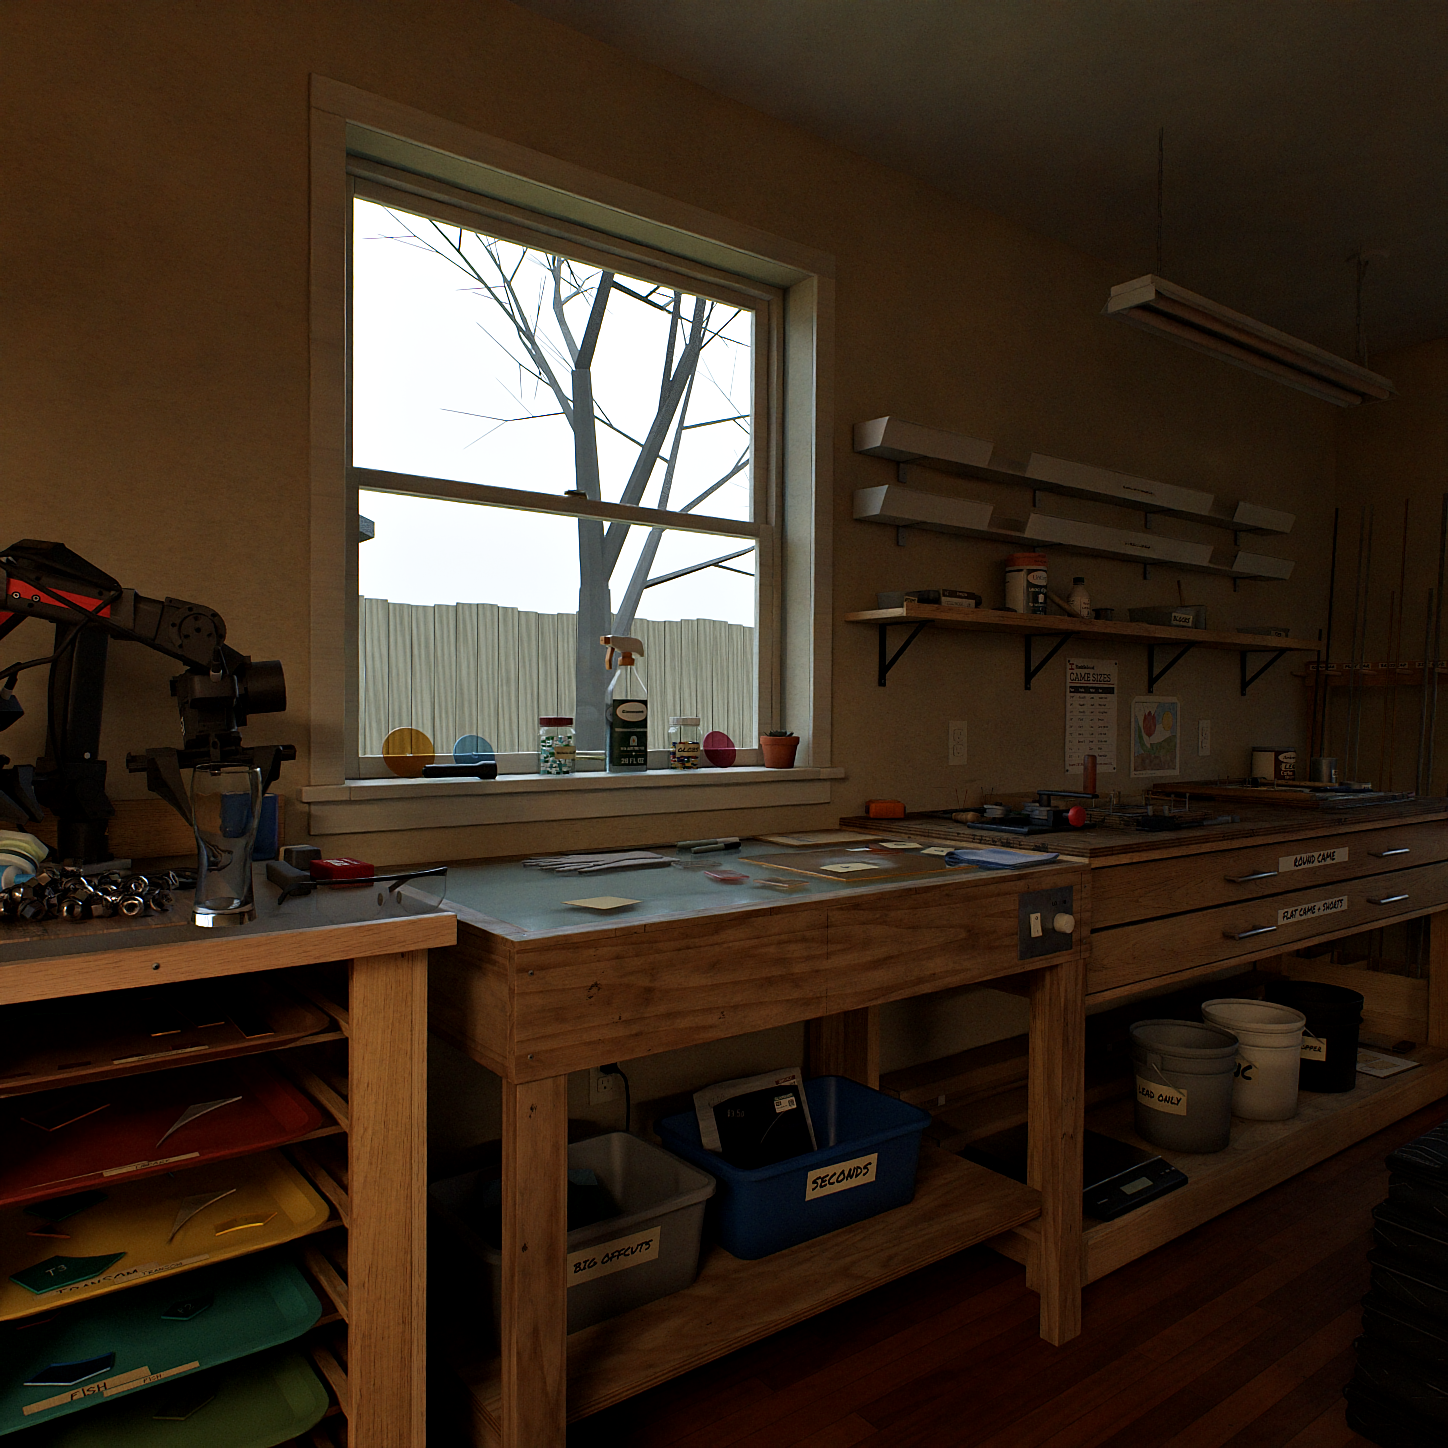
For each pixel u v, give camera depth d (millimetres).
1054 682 3055
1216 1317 2042
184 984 1433
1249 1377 1858
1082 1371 1872
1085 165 2607
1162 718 3382
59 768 1429
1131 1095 2853
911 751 2709
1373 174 2639
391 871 1878
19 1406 1073
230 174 1734
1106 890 2134
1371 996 3524
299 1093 1287
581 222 2215
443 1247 1627
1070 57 2176
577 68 2106
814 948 1562
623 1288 1604
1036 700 3007
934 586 2748
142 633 1225
